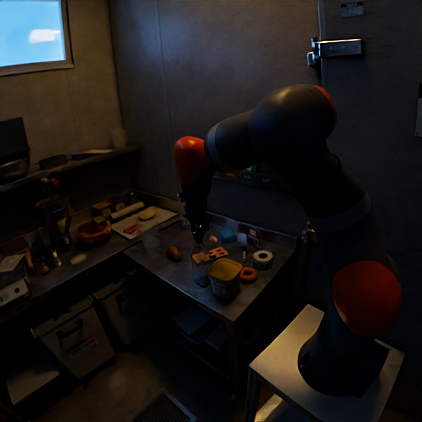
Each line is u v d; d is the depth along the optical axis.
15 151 1.236
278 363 0.672
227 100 1.130
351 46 0.596
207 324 1.488
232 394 1.249
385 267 0.376
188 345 1.365
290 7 0.734
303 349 0.666
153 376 1.414
